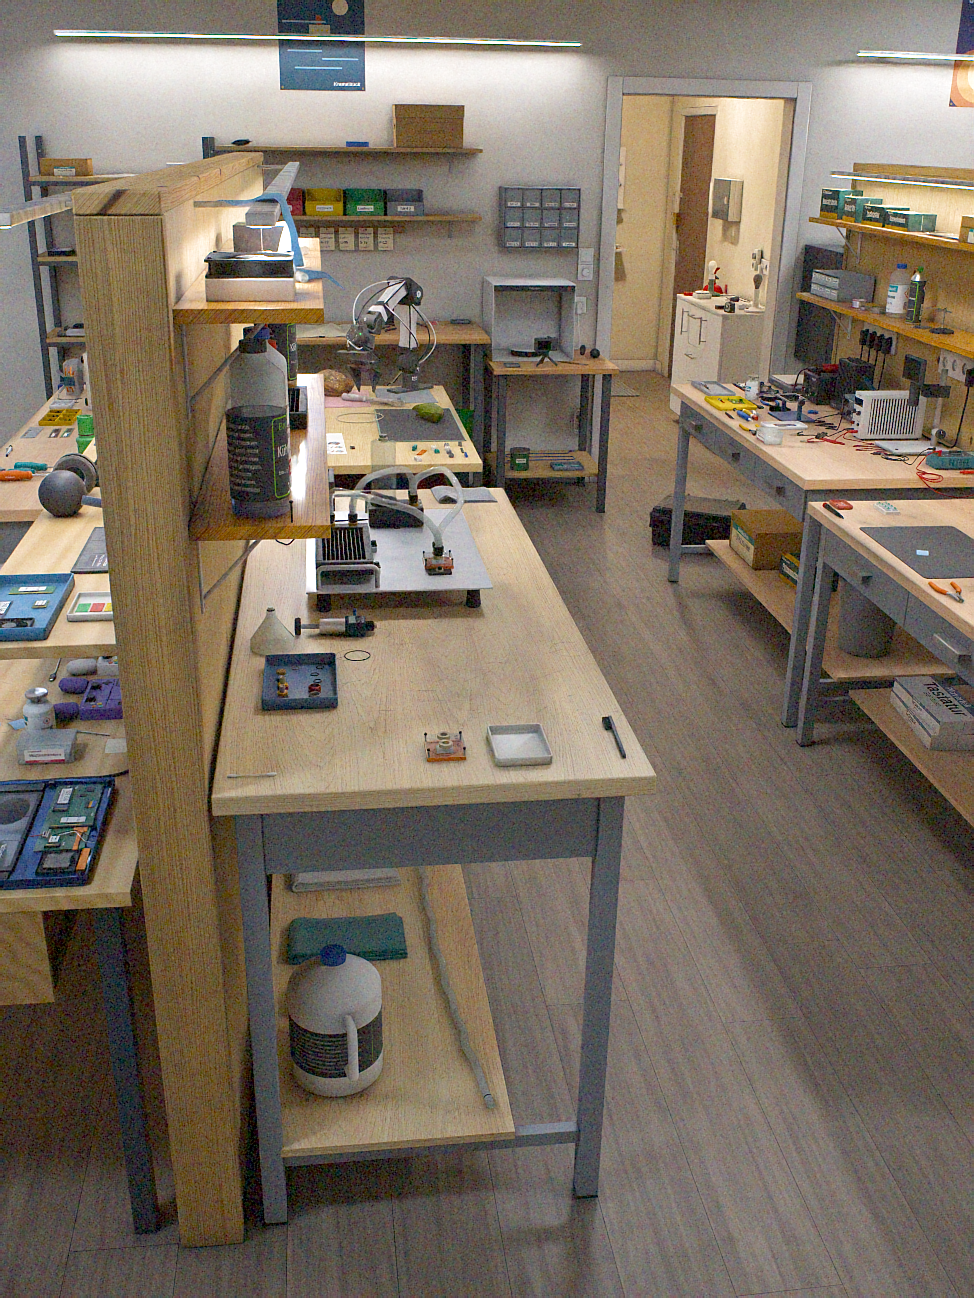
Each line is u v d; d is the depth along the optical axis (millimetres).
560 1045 2684
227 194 2758
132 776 1814
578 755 1991
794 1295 2100
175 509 1674
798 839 3492
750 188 8044
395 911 2832
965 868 3361
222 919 2073
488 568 2839
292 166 3995
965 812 3290
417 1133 2199
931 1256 2177
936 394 4096
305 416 2323
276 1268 2137
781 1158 2390
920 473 3887
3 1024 2712
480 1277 2128
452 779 1910
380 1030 2299
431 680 2254
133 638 1735
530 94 6257
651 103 9680
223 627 2300
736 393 5055
